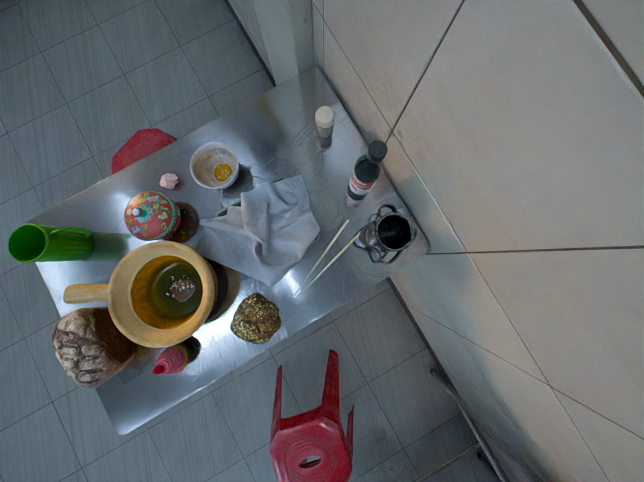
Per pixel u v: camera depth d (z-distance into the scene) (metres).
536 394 0.491
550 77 0.202
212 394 1.242
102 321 0.499
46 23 1.426
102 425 1.225
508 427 0.748
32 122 1.369
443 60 0.287
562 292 0.304
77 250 0.522
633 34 0.153
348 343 1.268
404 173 0.518
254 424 1.229
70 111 1.378
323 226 0.568
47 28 1.423
